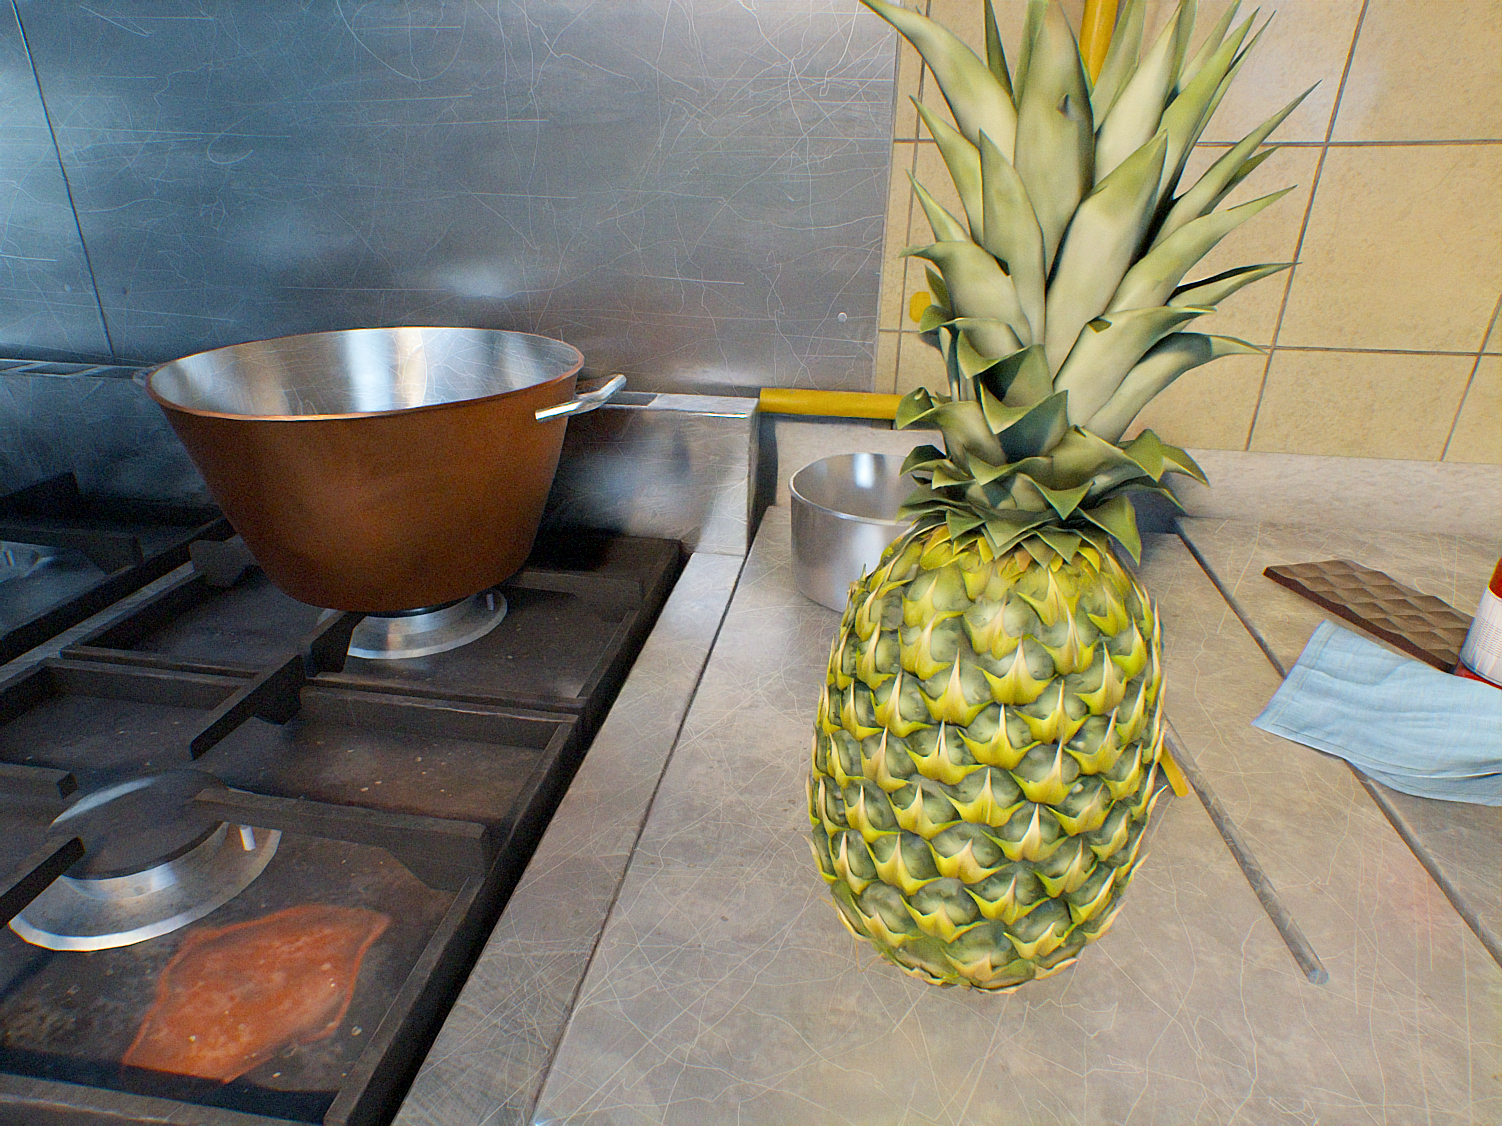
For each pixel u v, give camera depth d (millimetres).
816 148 753
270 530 581
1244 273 261
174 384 629
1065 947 322
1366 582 681
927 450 315
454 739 571
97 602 712
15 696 583
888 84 726
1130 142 239
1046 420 263
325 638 600
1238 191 716
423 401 779
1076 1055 325
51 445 894
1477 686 499
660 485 804
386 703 568
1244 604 660
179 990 397
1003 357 249
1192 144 263
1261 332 754
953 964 321
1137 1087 314
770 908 388
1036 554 286
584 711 568
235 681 586
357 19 772
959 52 240
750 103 748
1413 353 742
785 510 824
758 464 838
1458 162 687
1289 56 677
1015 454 280
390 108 796
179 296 902
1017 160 250
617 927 377
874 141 744
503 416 573
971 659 291
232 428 523
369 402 769
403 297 864
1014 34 699
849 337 811
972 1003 345
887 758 307
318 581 605
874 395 798
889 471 725
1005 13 695
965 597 294
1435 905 394
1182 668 575
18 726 578
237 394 692
